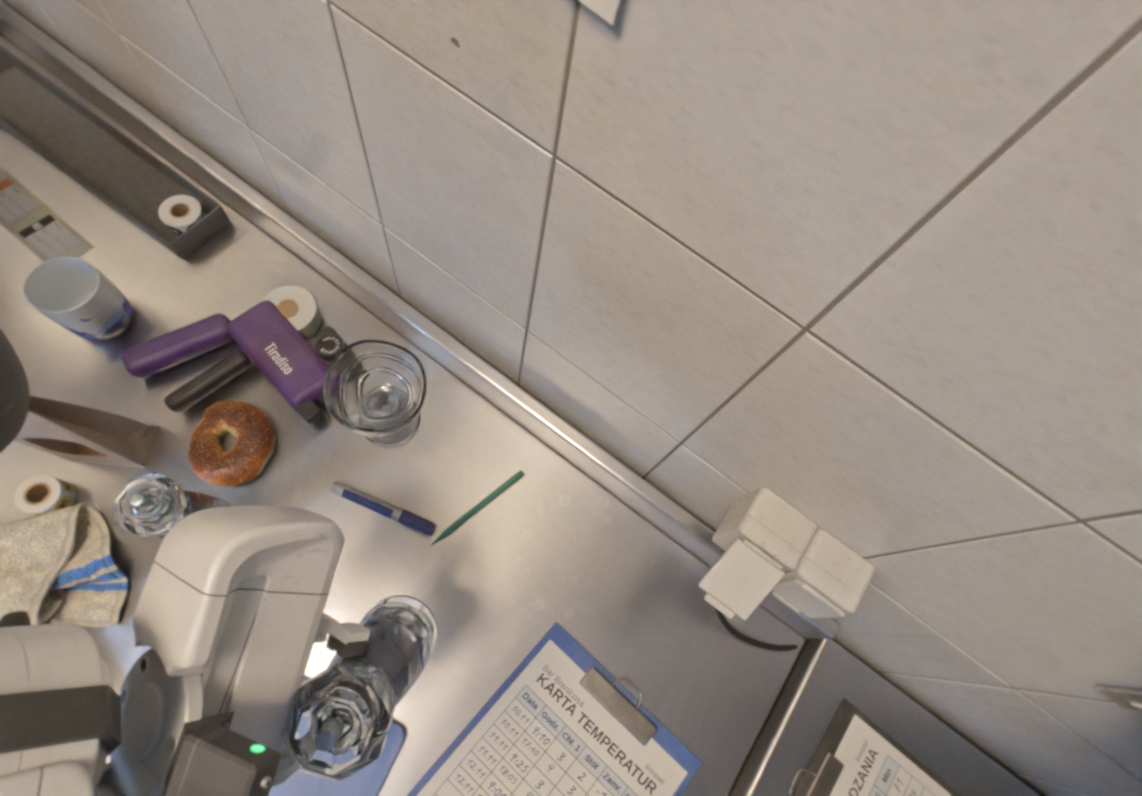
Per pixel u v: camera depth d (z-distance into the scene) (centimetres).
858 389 37.8
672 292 42.1
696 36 26.6
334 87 48.4
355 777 59.3
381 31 39.5
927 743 69.5
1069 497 33.9
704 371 47.2
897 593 55.8
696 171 32.5
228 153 75.9
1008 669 53.9
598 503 73.9
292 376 69.5
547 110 35.8
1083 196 22.3
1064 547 37.3
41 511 61.9
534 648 66.6
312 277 79.0
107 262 75.4
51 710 20.3
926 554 47.6
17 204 76.2
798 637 71.7
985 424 33.6
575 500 73.6
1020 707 58.3
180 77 66.7
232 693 27.9
